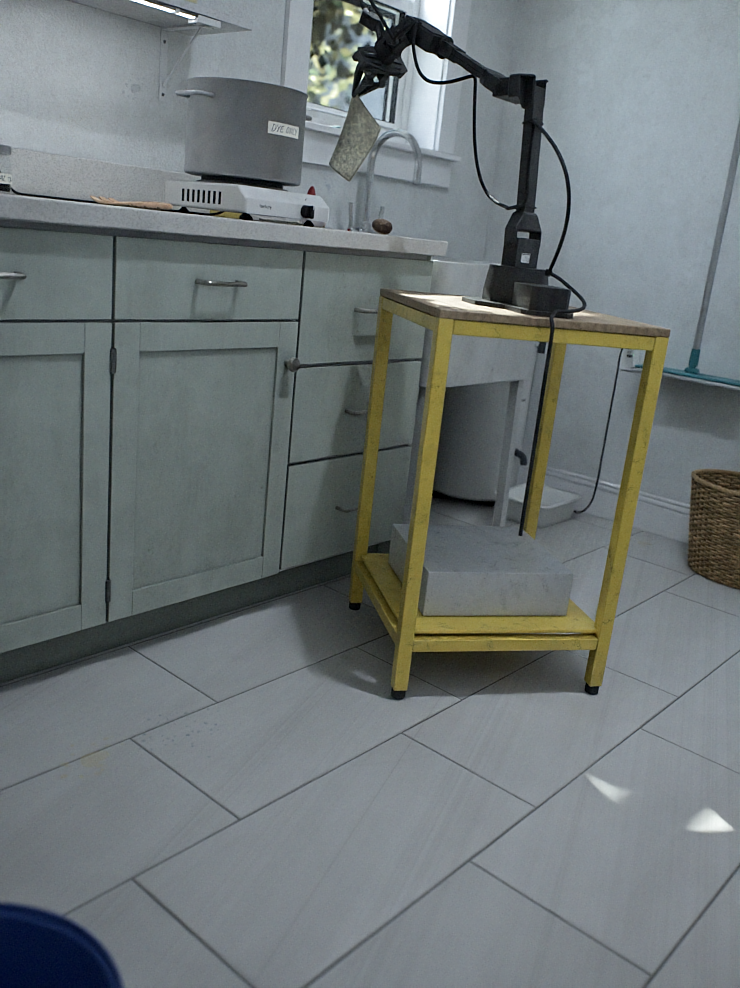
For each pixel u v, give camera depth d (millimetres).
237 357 1883
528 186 1784
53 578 1686
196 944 1167
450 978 1157
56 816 1381
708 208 2877
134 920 1195
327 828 1420
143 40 2177
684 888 1371
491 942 1224
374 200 2925
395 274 2183
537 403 3396
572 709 1874
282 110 1888
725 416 2938
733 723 1889
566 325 1675
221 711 1723
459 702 1853
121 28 2128
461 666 2014
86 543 1713
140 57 2183
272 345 1939
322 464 2164
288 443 2055
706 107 2836
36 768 1491
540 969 1187
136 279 1646
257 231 1794
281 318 1940
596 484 3203
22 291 1489
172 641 1983
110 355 1643
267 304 1899
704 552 2740
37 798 1418
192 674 1850
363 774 1571
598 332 1696
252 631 2072
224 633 2047
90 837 1343
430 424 1672
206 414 1861
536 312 1693
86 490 1682
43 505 1630
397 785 1550
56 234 1508
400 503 2445
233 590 2151
